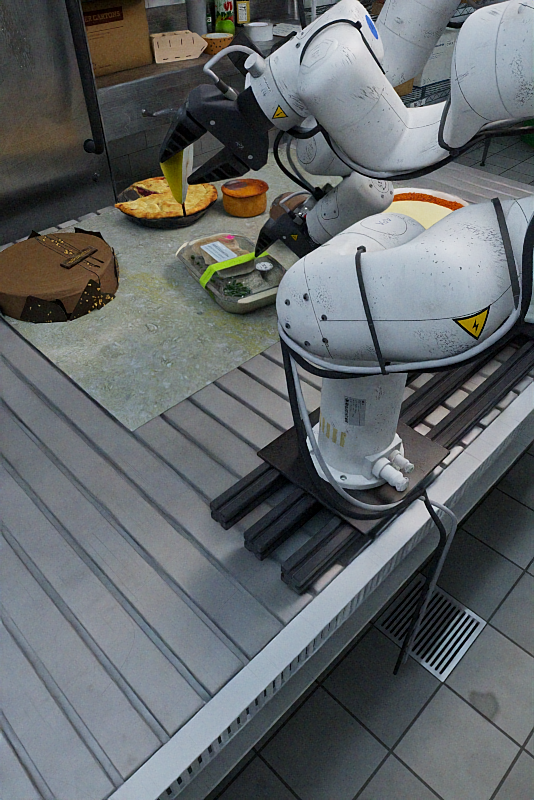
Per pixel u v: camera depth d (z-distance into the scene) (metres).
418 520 0.702
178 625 0.603
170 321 1.016
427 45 0.710
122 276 1.134
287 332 0.515
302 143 0.805
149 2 2.134
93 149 1.392
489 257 0.394
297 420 0.509
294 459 0.726
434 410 0.842
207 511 0.712
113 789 0.492
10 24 1.163
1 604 0.622
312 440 0.516
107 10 1.666
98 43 1.692
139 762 0.507
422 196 1.311
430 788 1.129
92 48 1.686
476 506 1.644
